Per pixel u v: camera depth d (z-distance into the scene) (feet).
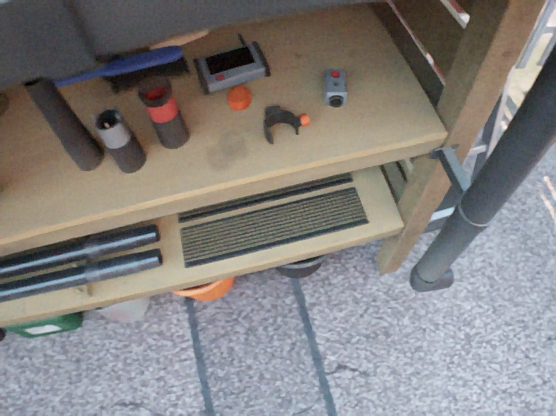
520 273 4.681
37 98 1.772
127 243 3.256
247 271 3.514
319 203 3.657
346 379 4.169
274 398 4.086
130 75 2.716
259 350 4.347
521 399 3.939
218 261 3.417
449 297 4.578
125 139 2.090
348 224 3.547
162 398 4.079
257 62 2.613
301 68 2.687
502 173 1.820
